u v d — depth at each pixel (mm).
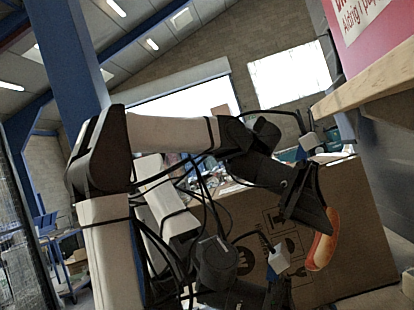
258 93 19697
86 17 12749
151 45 18088
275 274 712
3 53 11807
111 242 606
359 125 1415
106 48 15614
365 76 316
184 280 671
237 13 19611
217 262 670
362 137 1426
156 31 17021
